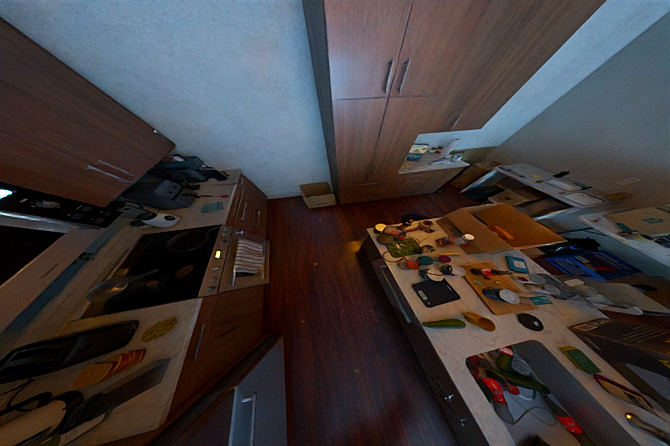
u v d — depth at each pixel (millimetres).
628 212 1266
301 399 1044
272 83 1091
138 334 708
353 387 1080
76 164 752
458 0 605
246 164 1778
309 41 904
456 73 1034
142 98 1045
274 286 1579
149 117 1159
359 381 1100
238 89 1090
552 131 1768
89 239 669
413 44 708
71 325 737
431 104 1012
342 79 791
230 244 1184
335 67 739
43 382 604
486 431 510
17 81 667
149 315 762
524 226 876
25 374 510
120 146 961
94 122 876
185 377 665
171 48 858
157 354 658
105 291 821
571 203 1492
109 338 635
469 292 817
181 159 1410
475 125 1519
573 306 764
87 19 730
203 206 1295
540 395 691
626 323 654
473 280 844
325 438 934
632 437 499
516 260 914
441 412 997
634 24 1129
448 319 713
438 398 953
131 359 616
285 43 916
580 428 603
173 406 598
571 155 1698
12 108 632
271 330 1318
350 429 956
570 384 618
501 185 2438
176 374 620
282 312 1413
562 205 1695
